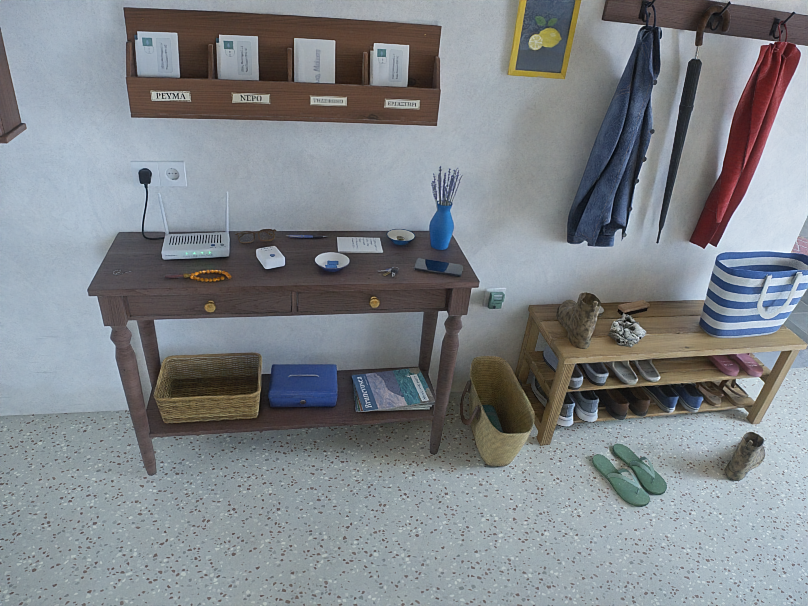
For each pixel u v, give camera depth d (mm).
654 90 1974
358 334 2294
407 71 1761
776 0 1876
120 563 1716
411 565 1811
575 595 1765
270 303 1735
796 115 2133
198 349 2189
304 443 2219
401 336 2340
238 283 1658
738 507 2117
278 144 1834
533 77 1872
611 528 1996
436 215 1908
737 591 1811
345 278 1738
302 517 1929
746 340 2279
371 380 2239
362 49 1718
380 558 1823
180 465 2067
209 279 1645
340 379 2258
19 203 1769
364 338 2310
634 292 2452
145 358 2075
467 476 2149
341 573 1765
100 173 1772
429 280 1773
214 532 1845
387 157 1926
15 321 1980
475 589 1758
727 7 1780
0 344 2016
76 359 2110
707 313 2252
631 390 2534
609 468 2225
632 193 2032
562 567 1848
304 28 1656
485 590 1758
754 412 2520
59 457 2038
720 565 1893
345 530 1901
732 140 2046
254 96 1659
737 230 2379
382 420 2087
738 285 2113
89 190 1793
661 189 2198
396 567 1801
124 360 1725
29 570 1659
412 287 1756
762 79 1930
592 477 2195
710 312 2234
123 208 1845
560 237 2229
